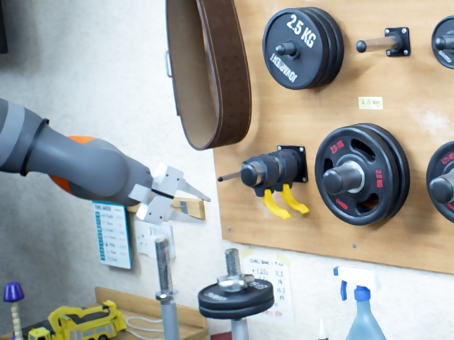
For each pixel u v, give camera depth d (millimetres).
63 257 2636
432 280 1809
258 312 1515
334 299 1986
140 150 2327
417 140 1753
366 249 1880
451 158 1630
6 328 2915
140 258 2404
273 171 1878
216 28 1912
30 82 2592
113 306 2161
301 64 1799
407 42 1723
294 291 2061
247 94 1968
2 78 2681
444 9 1665
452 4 1653
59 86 2505
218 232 2190
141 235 2369
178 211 2243
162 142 2266
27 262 2767
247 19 1984
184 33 2018
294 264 2046
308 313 2044
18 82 2631
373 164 1734
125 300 2379
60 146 1784
